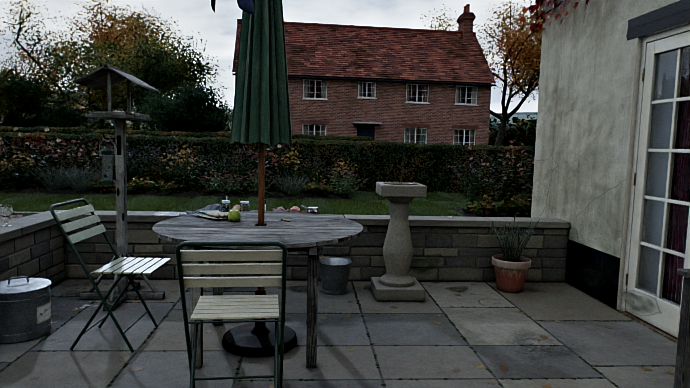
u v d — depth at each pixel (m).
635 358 3.054
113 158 10.689
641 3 3.742
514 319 3.690
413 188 3.973
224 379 2.650
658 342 3.319
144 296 3.915
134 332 3.255
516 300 4.148
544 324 3.602
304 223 3.154
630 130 3.843
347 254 4.588
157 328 3.337
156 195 10.006
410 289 4.040
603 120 4.196
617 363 2.976
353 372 2.769
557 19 5.009
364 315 3.692
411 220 4.572
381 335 3.315
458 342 3.231
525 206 8.186
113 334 3.213
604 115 4.183
